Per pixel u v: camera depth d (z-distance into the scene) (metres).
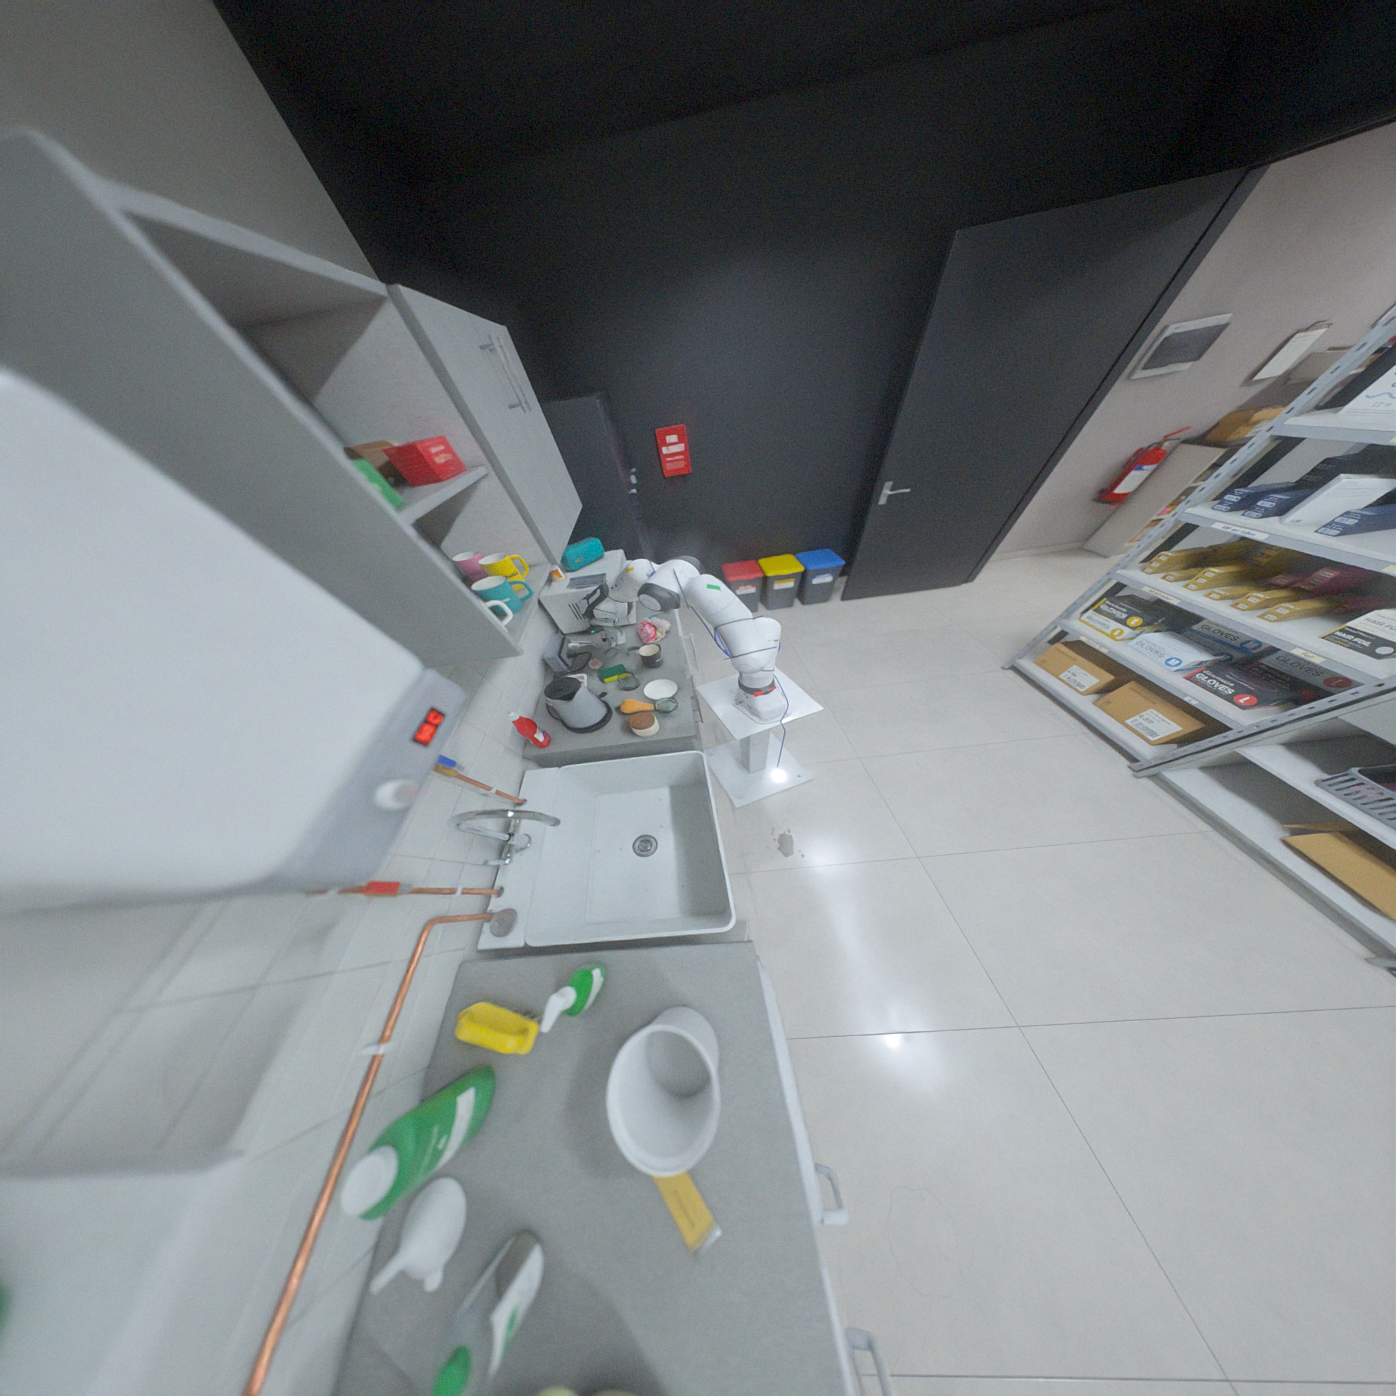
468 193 1.323
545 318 1.615
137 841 0.208
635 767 1.138
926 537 2.421
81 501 0.214
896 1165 0.921
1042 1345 0.738
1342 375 0.920
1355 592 1.183
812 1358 0.390
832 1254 0.845
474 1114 0.532
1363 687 0.979
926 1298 0.790
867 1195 0.895
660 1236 0.459
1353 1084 0.911
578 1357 0.409
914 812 1.579
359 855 0.329
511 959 0.713
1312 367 1.943
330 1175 0.442
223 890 0.283
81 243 0.256
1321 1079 0.923
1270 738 1.164
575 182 1.319
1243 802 1.343
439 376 0.663
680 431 2.013
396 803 0.359
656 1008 0.624
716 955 0.668
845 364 1.835
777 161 1.312
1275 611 1.123
